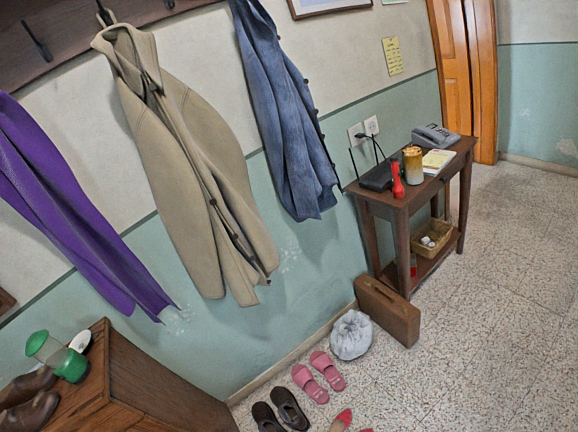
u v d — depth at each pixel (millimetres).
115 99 550
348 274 1345
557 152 1625
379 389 1086
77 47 437
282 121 685
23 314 562
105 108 544
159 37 545
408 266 1100
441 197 1658
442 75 1210
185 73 622
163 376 828
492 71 1606
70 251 514
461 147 1032
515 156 1983
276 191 929
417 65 1094
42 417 422
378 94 1024
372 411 1015
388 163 1053
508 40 1460
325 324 1391
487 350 1017
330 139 974
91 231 597
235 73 696
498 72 1648
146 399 627
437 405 928
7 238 491
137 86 482
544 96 1485
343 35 829
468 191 1233
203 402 966
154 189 599
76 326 673
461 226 1386
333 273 1272
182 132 552
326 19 770
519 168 1939
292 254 1078
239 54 678
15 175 399
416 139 1154
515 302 1128
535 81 1480
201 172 599
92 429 478
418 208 998
